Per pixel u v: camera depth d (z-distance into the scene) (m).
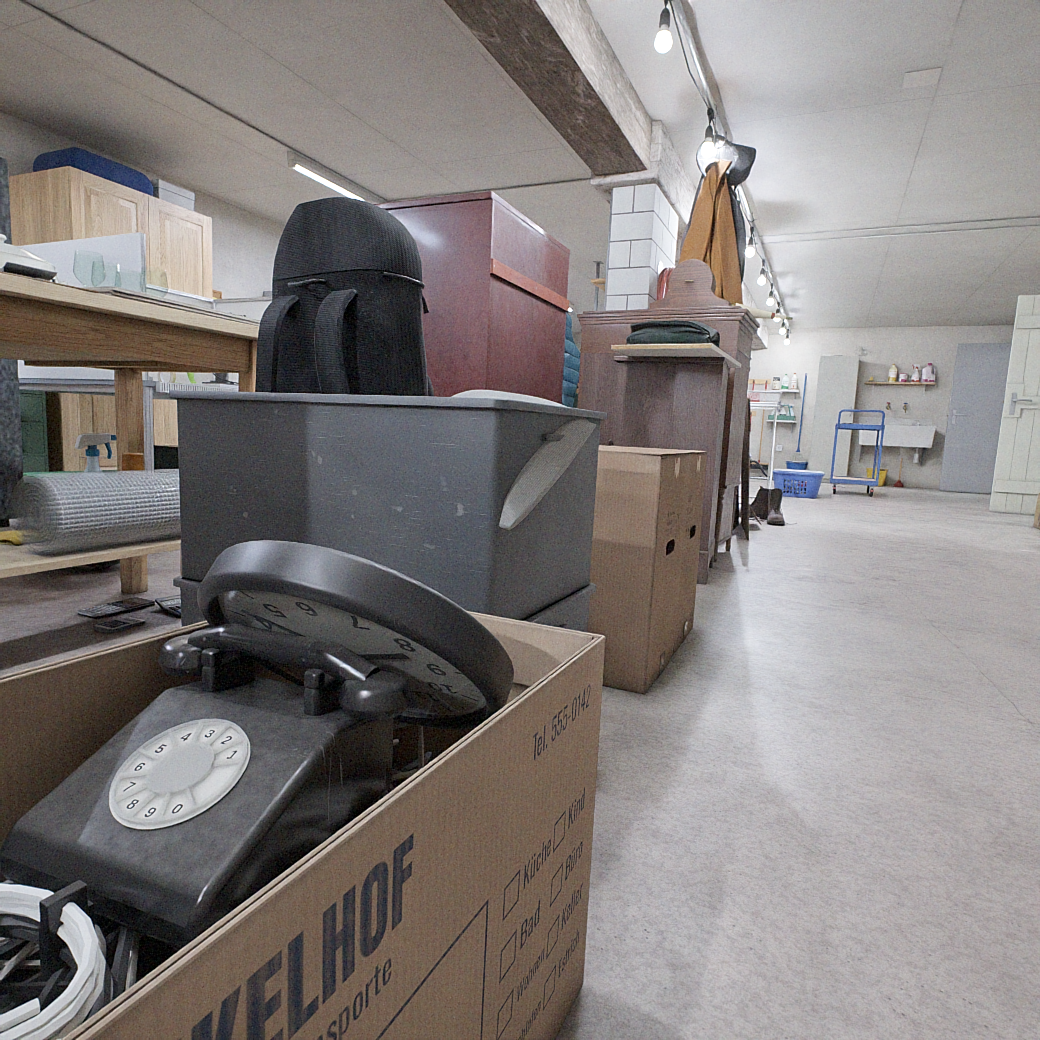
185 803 0.439
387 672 0.527
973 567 3.327
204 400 1.036
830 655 1.830
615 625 1.500
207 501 1.056
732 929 0.787
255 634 0.545
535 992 0.568
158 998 0.230
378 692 0.495
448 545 0.871
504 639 0.689
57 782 0.520
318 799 0.470
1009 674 1.742
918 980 0.725
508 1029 0.522
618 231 3.979
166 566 2.523
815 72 3.195
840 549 3.703
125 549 1.606
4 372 2.228
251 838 0.414
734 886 0.864
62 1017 0.295
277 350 1.055
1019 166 4.133
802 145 3.983
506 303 3.048
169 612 1.922
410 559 0.899
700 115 3.673
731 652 1.816
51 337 1.357
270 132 4.150
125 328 1.496
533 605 0.975
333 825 0.490
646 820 1.003
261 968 0.273
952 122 3.619
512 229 3.032
